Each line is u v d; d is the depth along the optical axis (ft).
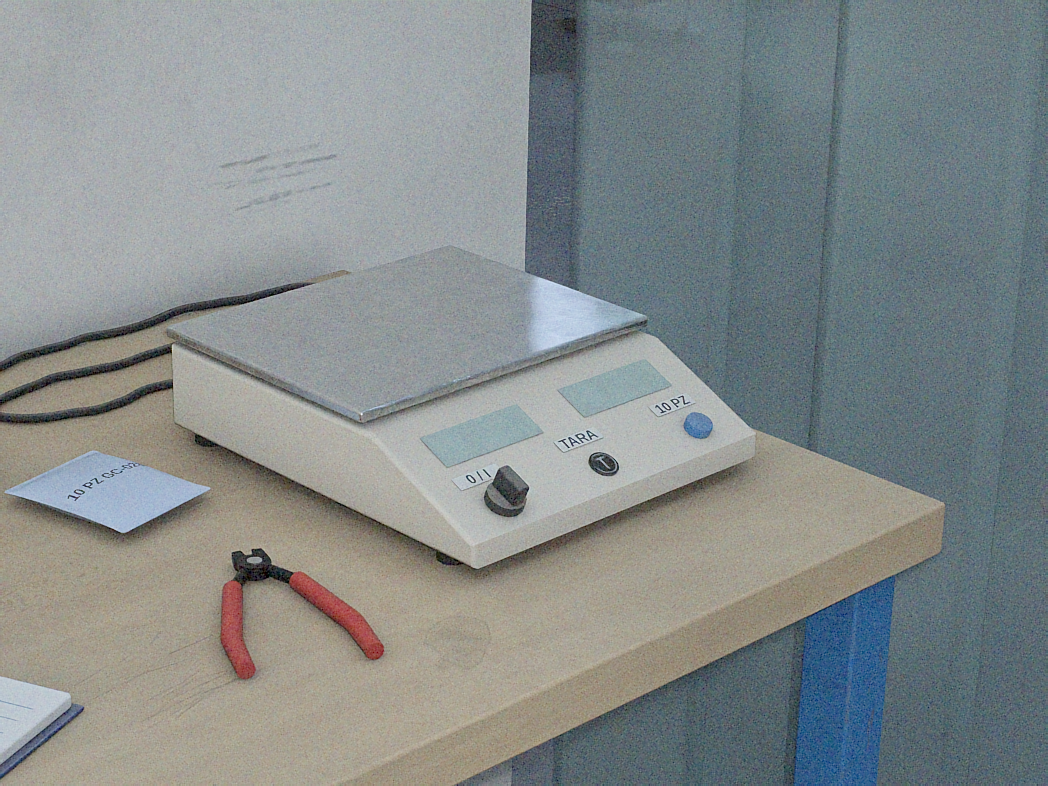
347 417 5.535
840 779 5.926
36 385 6.273
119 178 6.596
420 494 5.376
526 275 6.300
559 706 4.982
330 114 7.054
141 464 5.740
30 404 6.198
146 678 4.926
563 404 5.736
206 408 5.878
